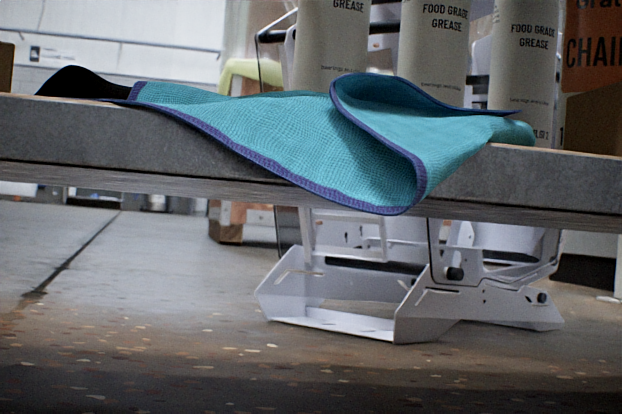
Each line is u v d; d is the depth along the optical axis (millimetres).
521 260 1349
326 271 1209
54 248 2289
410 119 322
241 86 3575
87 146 292
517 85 712
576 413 666
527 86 711
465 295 1081
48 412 534
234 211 3571
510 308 1170
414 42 681
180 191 557
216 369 739
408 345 991
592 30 632
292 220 3602
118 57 17673
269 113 305
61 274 1525
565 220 466
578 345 1110
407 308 988
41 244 2425
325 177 293
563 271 2754
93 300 1170
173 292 1383
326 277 1210
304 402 635
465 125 321
